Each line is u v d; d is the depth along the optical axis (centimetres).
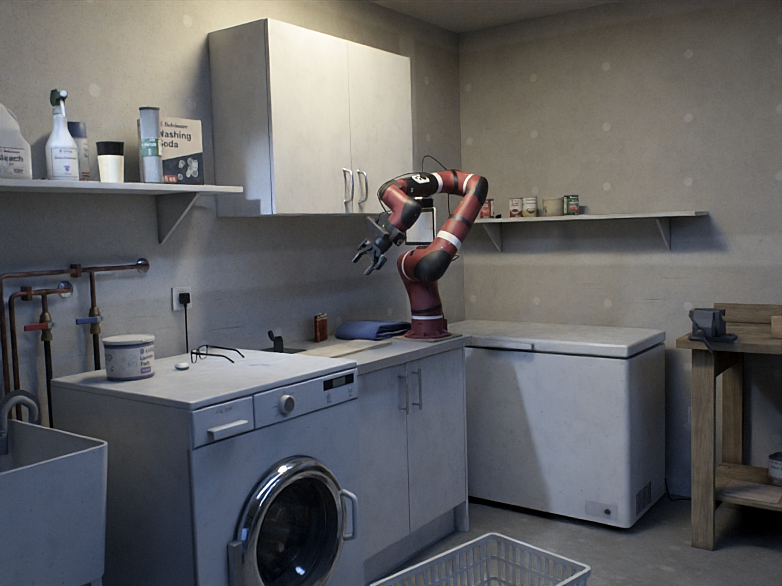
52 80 242.7
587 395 343.8
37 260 240.1
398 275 398.4
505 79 426.1
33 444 213.1
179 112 282.9
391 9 388.0
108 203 259.9
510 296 435.6
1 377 231.8
